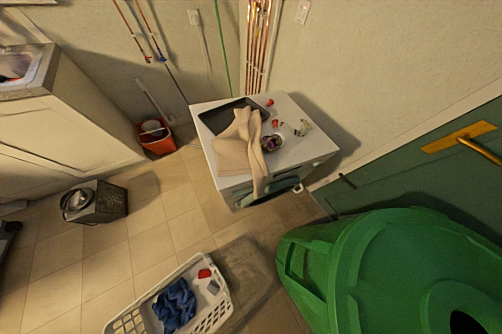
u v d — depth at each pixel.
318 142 0.610
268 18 0.812
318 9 0.628
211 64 1.331
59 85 0.712
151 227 1.106
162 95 1.360
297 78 0.895
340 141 0.823
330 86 0.733
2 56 0.717
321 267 0.440
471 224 0.513
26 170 0.881
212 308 0.860
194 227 1.127
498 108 0.370
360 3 0.506
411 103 0.504
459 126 0.436
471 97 0.396
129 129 1.256
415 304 0.331
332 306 0.325
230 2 1.034
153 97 1.313
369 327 0.305
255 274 0.991
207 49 1.215
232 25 1.155
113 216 1.033
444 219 0.451
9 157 0.776
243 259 1.034
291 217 1.223
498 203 0.442
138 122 1.476
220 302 0.862
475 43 0.359
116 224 1.100
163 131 1.570
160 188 1.283
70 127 0.797
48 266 0.937
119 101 1.235
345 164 0.863
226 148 0.534
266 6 0.861
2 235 0.933
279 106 0.734
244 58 1.332
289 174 0.672
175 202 1.224
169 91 1.359
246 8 1.018
